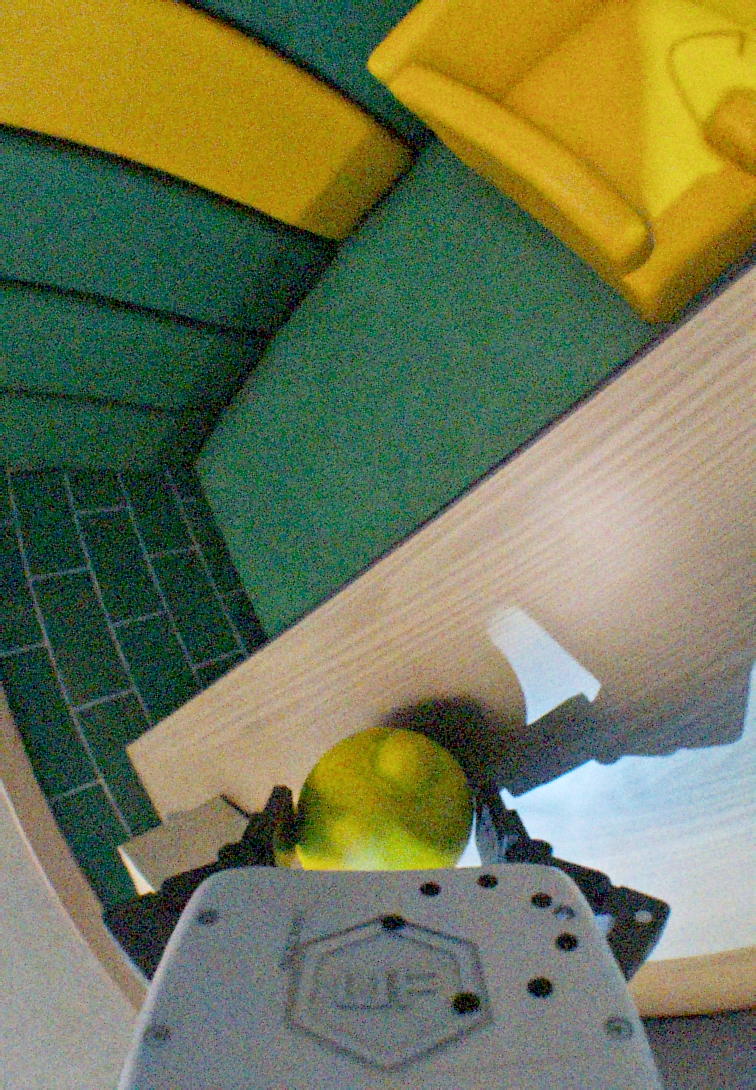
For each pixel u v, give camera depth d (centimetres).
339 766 15.6
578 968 5.9
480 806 15.5
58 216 32.2
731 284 10.3
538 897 8.2
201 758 35.2
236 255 46.7
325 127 36.3
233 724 30.3
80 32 18.1
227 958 6.4
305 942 7.1
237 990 5.5
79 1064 20.3
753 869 10.7
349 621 21.6
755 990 9.4
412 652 19.5
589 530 14.3
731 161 20.2
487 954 6.6
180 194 37.2
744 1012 9.3
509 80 28.2
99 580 61.5
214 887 8.7
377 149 41.3
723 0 13.8
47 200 30.1
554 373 40.7
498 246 42.2
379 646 20.6
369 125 37.8
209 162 35.1
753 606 11.2
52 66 19.4
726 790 11.7
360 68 31.1
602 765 14.7
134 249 40.0
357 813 13.9
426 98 26.2
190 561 74.8
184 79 26.4
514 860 11.4
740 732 11.5
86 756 46.8
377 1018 5.1
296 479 64.6
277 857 12.9
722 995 10.4
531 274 40.6
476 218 43.2
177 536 75.6
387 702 20.8
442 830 13.9
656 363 12.2
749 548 11.2
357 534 58.3
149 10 19.1
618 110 24.2
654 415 12.5
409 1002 5.5
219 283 49.1
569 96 26.3
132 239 38.8
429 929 7.5
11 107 20.5
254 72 28.3
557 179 23.3
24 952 26.8
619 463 13.5
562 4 21.5
